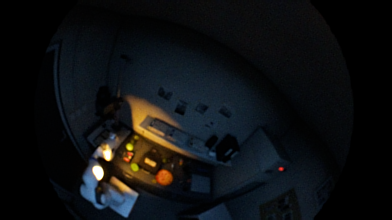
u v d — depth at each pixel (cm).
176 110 105.7
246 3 13.3
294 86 40.6
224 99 94.9
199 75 86.9
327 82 8.9
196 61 81.2
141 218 76.2
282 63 32.6
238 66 78.6
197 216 71.2
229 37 48.8
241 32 34.2
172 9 36.2
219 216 74.2
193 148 103.3
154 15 52.3
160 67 86.1
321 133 34.3
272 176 75.9
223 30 43.1
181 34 70.2
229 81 86.2
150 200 114.8
